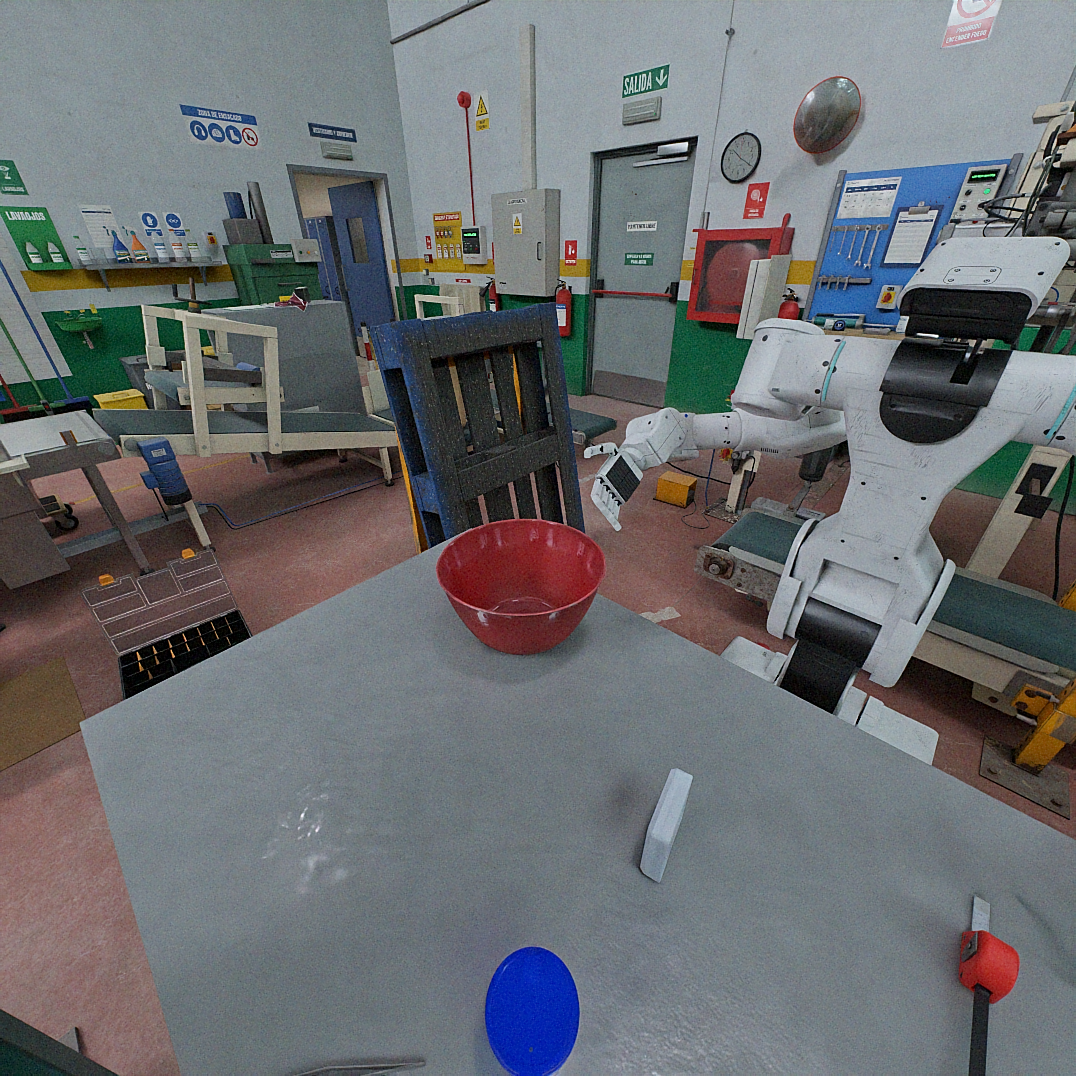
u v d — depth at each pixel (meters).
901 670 0.785
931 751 1.120
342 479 3.391
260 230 4.513
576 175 4.252
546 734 0.684
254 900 0.514
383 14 4.907
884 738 1.146
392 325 1.516
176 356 2.708
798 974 0.456
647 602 2.180
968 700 1.693
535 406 2.221
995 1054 0.410
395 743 0.675
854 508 0.731
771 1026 0.426
